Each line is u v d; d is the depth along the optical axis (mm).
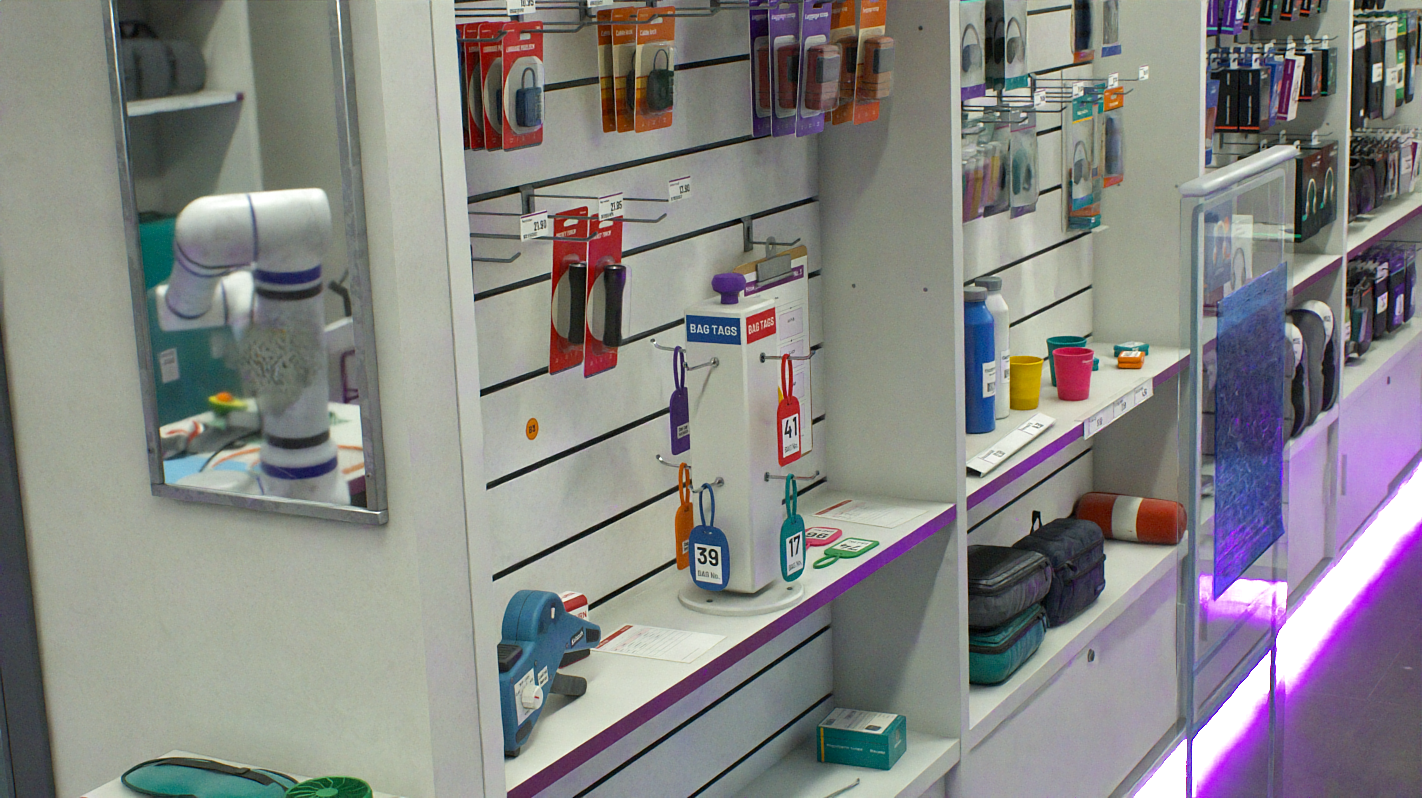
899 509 3202
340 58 1944
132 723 2303
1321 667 5042
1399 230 6431
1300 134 5200
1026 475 4102
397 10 1960
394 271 1989
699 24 2880
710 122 2926
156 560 2231
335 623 2122
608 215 2313
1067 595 3798
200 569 2201
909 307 3197
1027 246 4016
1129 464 4399
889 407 3251
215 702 2232
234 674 2209
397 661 2091
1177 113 4191
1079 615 3867
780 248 3136
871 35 2989
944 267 3155
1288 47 4890
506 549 2569
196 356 2122
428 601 2071
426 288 2030
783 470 3198
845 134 3189
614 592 2818
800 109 2844
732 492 2746
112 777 2339
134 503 2229
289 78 1986
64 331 2226
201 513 2183
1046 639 3747
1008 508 4031
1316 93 5057
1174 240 4249
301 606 2140
